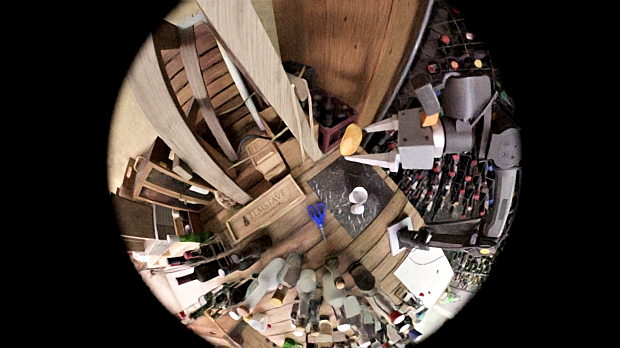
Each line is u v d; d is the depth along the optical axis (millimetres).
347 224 435
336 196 493
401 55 275
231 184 259
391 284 266
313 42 398
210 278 157
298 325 74
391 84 451
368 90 391
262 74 128
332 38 315
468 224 281
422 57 277
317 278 325
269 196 406
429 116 90
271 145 406
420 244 216
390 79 399
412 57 234
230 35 56
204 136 494
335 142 568
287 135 636
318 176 536
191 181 283
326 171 547
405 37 184
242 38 68
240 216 364
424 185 583
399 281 264
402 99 579
